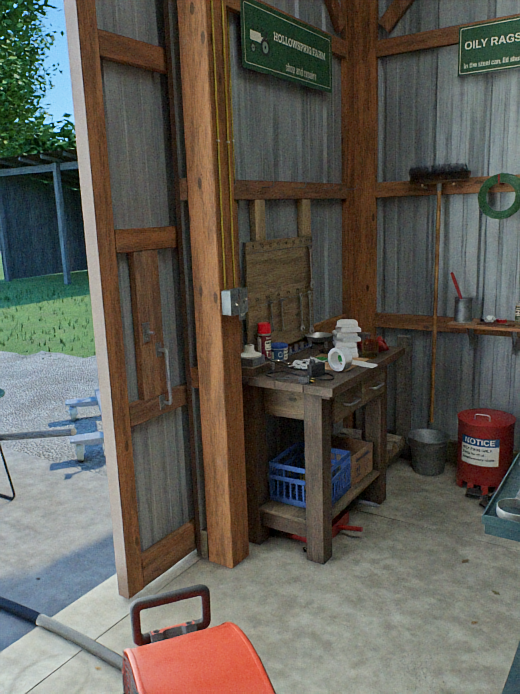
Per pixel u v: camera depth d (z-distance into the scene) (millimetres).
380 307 3988
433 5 3454
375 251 3886
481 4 3313
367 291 3956
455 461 3861
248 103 2909
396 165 3734
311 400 2681
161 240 2553
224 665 1174
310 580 2709
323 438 2702
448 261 3678
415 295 3829
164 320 2669
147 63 2398
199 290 2603
